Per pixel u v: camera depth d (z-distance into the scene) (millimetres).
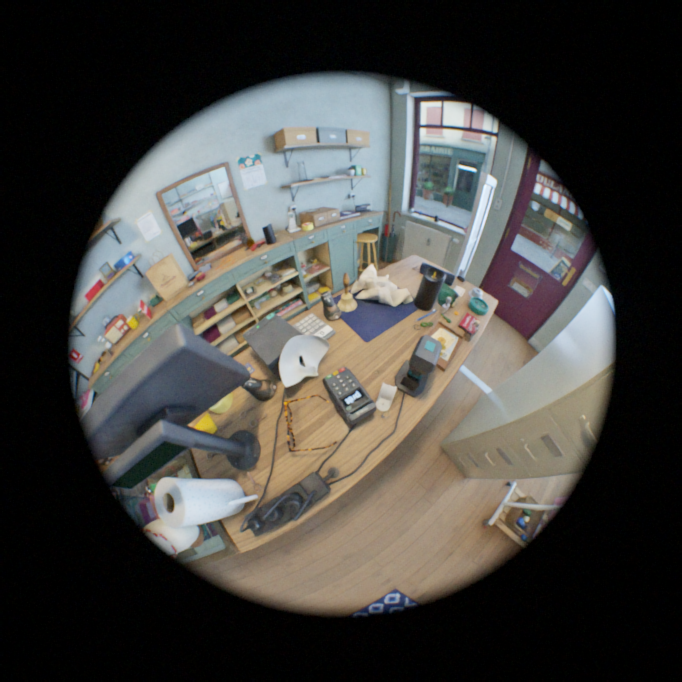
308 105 707
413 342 622
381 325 675
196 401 270
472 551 554
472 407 1276
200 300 1143
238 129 630
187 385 205
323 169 1320
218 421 482
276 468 402
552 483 639
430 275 622
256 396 499
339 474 391
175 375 166
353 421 414
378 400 500
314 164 1232
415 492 955
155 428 121
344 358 602
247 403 520
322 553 719
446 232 1806
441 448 1123
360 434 453
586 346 265
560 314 1076
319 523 868
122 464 86
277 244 1301
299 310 2050
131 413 129
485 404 1036
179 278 982
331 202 1662
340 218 1578
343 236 1693
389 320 688
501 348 1593
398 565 616
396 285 829
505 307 1720
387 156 1538
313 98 659
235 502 262
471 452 811
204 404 312
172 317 1028
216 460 404
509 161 681
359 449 428
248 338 540
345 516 897
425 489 957
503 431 553
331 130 893
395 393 516
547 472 331
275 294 1783
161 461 129
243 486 365
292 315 2024
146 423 172
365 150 1353
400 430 449
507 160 692
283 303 2002
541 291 1209
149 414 167
